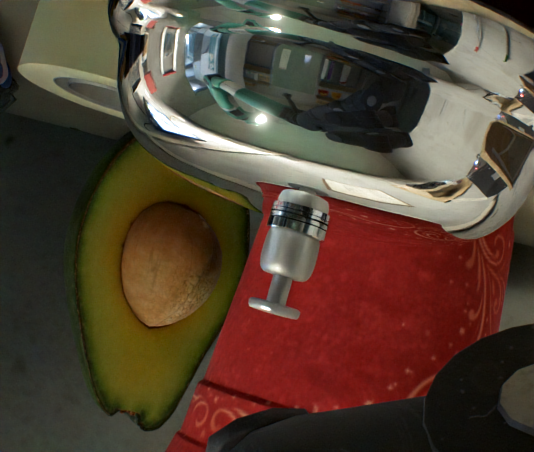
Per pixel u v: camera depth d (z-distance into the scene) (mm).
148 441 519
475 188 158
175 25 157
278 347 248
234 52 152
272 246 175
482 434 85
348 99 148
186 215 423
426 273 247
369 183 154
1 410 536
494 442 84
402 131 150
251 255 270
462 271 250
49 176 550
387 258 246
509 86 152
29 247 546
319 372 243
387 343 243
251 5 148
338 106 149
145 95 164
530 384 88
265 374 248
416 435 87
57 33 297
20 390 536
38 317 540
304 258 175
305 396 242
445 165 153
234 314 264
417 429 87
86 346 413
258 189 166
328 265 249
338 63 148
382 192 156
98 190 411
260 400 246
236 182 167
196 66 155
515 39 150
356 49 147
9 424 534
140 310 420
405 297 245
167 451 264
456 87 150
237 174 163
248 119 152
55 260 543
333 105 149
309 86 149
